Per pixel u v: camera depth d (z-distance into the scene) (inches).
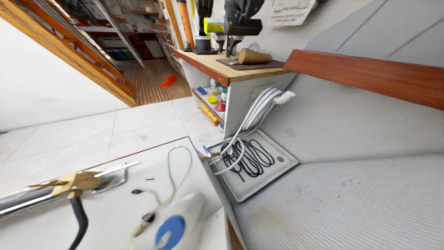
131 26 107.81
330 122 17.10
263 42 19.59
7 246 8.33
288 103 21.85
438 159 9.82
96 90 37.11
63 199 10.70
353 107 13.88
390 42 6.57
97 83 35.19
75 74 31.21
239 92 14.55
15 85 28.06
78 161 28.88
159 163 13.92
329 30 8.38
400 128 11.58
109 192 11.28
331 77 8.80
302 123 21.52
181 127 40.41
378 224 7.22
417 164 10.38
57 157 29.54
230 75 11.63
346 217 8.70
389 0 5.97
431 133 10.19
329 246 7.33
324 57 8.53
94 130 37.70
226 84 11.99
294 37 15.30
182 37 34.49
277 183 22.49
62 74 30.05
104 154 30.73
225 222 7.60
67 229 9.13
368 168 13.26
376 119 12.72
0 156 29.19
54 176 25.81
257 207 16.92
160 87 67.08
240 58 14.77
